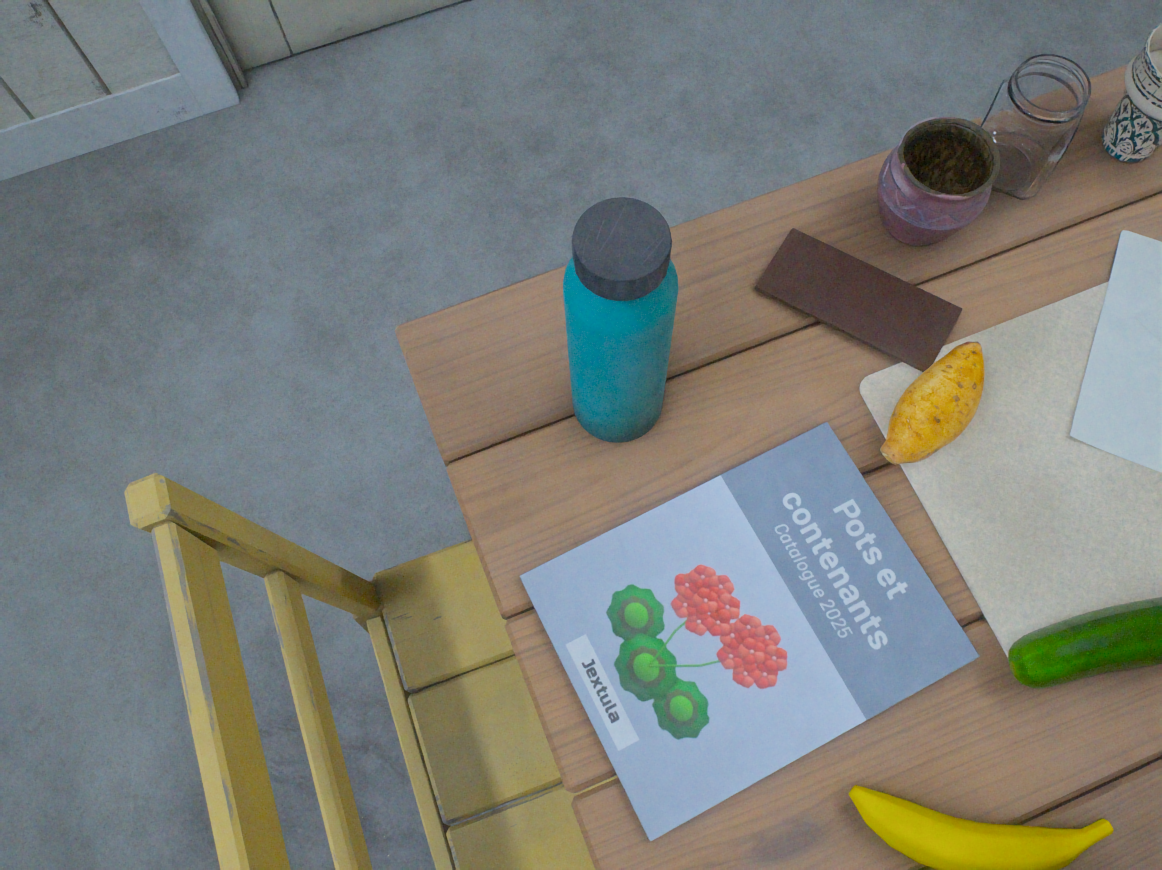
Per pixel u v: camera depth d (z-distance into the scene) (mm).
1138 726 675
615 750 667
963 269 814
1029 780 664
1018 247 823
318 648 1438
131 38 1608
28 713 1409
